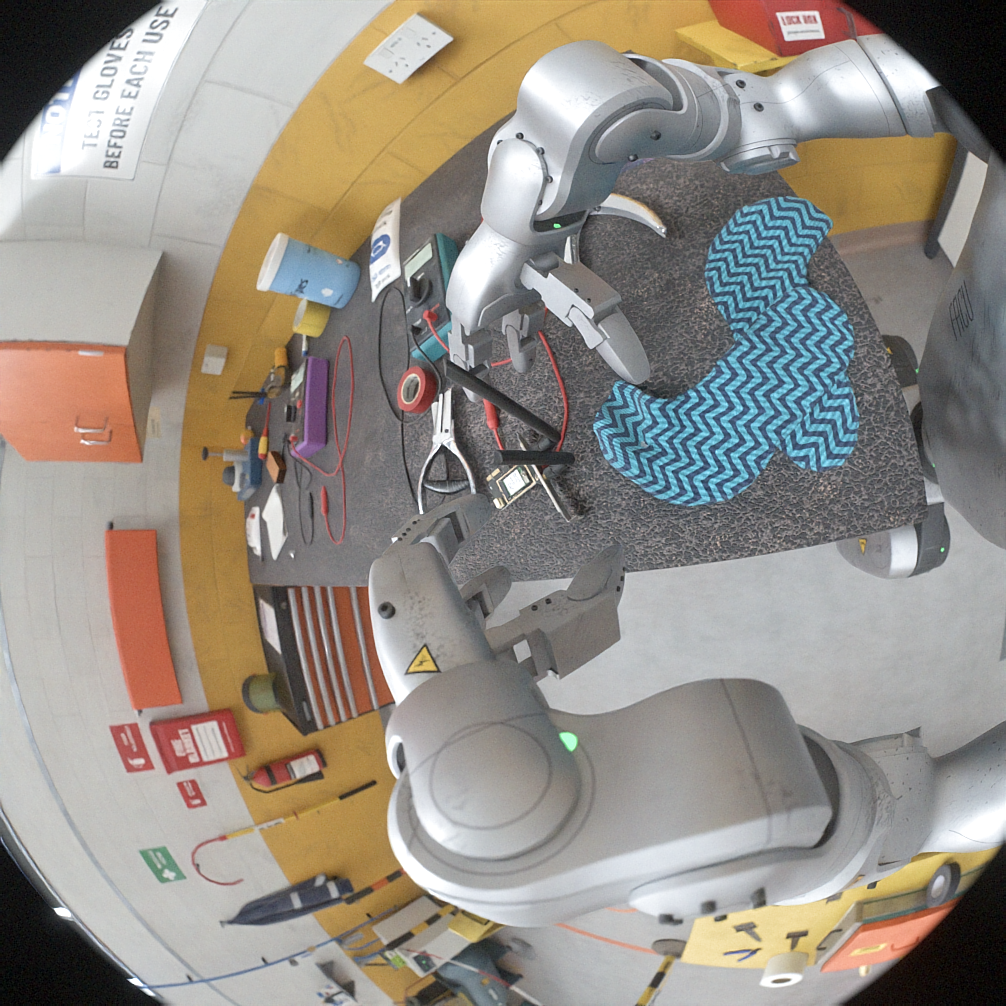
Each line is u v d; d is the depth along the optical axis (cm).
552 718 7.9
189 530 144.7
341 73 24.0
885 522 15.9
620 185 27.7
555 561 34.2
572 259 31.8
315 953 86.7
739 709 5.6
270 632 144.1
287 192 46.0
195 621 137.6
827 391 17.9
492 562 39.2
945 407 11.5
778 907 32.7
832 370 17.4
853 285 15.5
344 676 149.0
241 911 75.8
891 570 25.9
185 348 80.1
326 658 146.1
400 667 10.4
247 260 59.7
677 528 26.8
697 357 25.2
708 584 100.9
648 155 10.2
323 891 117.7
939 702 40.4
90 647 84.9
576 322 18.4
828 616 74.7
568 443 33.2
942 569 48.5
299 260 51.6
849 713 64.2
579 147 9.2
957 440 10.6
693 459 25.5
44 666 57.7
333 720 137.7
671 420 25.8
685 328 25.7
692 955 40.9
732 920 39.6
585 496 32.2
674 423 25.9
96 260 29.3
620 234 28.5
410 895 167.8
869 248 54.3
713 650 98.2
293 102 26.3
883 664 59.4
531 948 134.2
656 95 6.4
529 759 6.1
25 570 60.2
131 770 78.2
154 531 122.1
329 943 99.9
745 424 22.7
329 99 28.5
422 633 11.2
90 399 44.7
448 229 45.1
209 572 150.0
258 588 156.5
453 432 41.1
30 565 63.5
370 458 55.7
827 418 18.5
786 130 8.2
